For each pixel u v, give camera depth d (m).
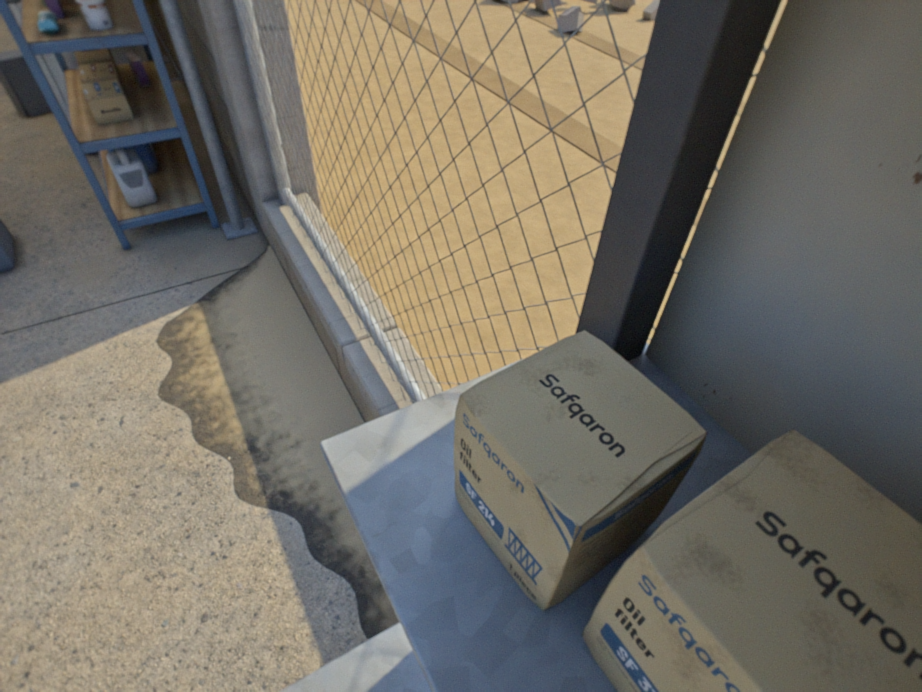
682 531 0.185
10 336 2.085
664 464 0.217
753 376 0.315
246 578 1.481
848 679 0.155
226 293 2.328
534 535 0.228
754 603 0.169
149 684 1.291
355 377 1.697
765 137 0.259
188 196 2.621
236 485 1.681
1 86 3.830
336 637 1.387
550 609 0.264
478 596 0.267
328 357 2.084
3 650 1.326
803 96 0.237
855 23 0.211
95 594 1.429
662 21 0.244
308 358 2.076
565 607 0.265
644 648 0.200
